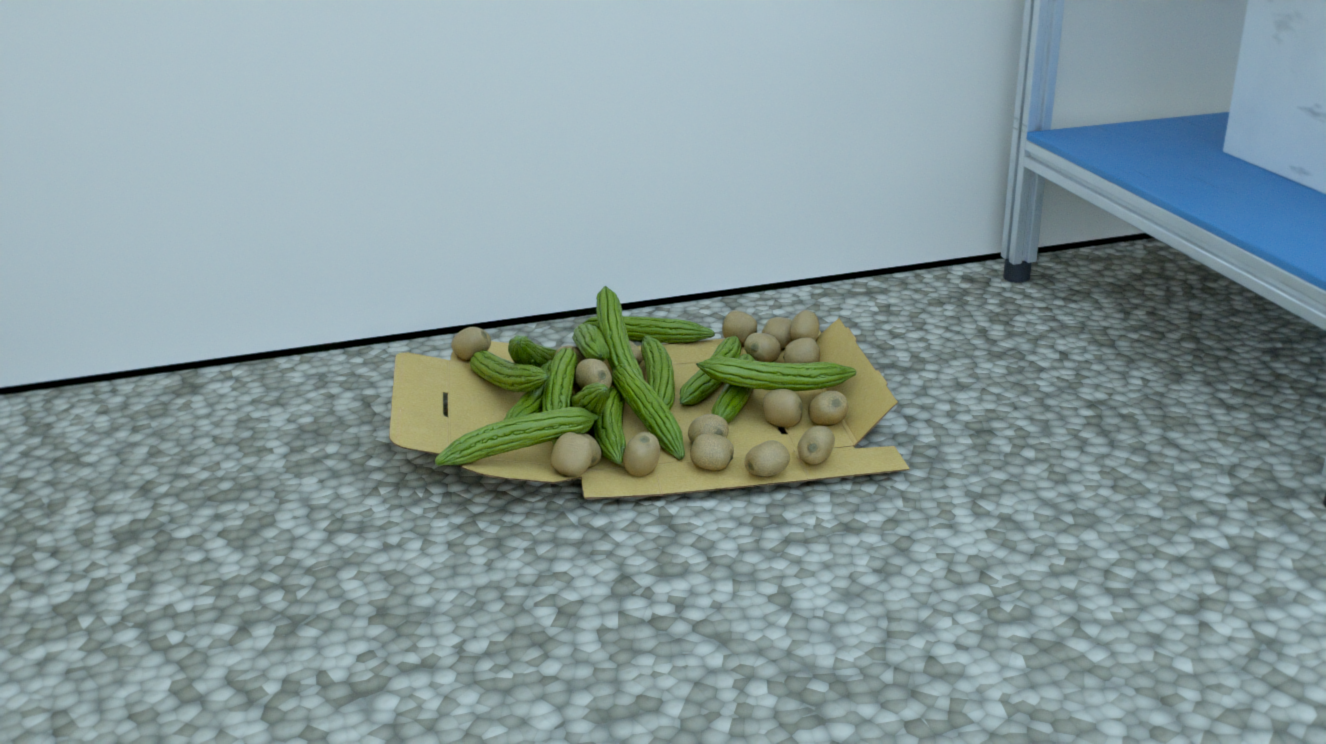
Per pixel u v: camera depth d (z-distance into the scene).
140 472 1.583
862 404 1.615
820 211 2.034
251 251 1.802
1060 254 2.181
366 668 1.235
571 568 1.378
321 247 1.828
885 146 2.020
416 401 1.600
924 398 1.716
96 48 1.640
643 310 2.003
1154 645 1.241
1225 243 1.557
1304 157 1.692
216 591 1.354
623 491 1.485
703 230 1.989
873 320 1.950
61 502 1.523
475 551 1.411
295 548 1.424
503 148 1.845
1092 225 2.195
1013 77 2.035
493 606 1.320
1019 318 1.945
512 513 1.480
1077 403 1.694
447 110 1.800
